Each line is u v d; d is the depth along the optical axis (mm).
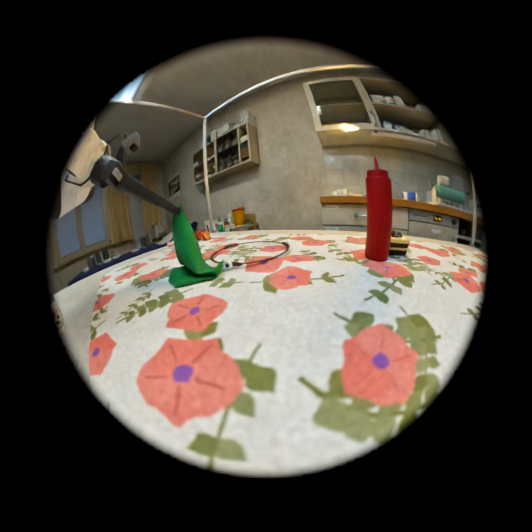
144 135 1105
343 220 655
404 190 731
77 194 80
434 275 116
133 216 2106
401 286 131
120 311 126
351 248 309
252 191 1494
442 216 317
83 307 108
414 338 60
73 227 825
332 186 1075
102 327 84
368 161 823
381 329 85
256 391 60
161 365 70
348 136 702
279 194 1357
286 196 1329
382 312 104
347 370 62
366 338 82
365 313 109
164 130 1250
